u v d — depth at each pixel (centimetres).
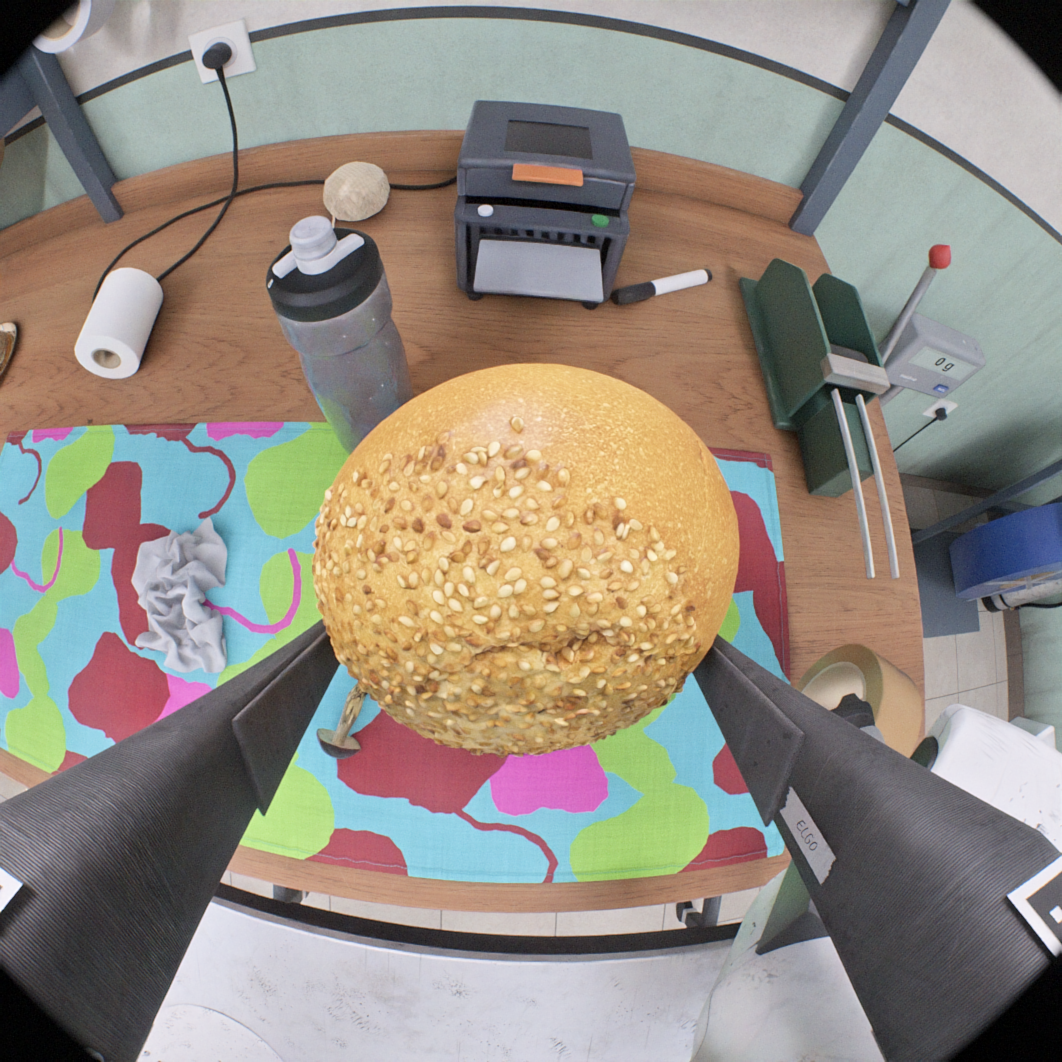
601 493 6.0
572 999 27.6
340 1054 23.5
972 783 7.6
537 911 31.3
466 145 36.1
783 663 38.8
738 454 44.8
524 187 38.3
